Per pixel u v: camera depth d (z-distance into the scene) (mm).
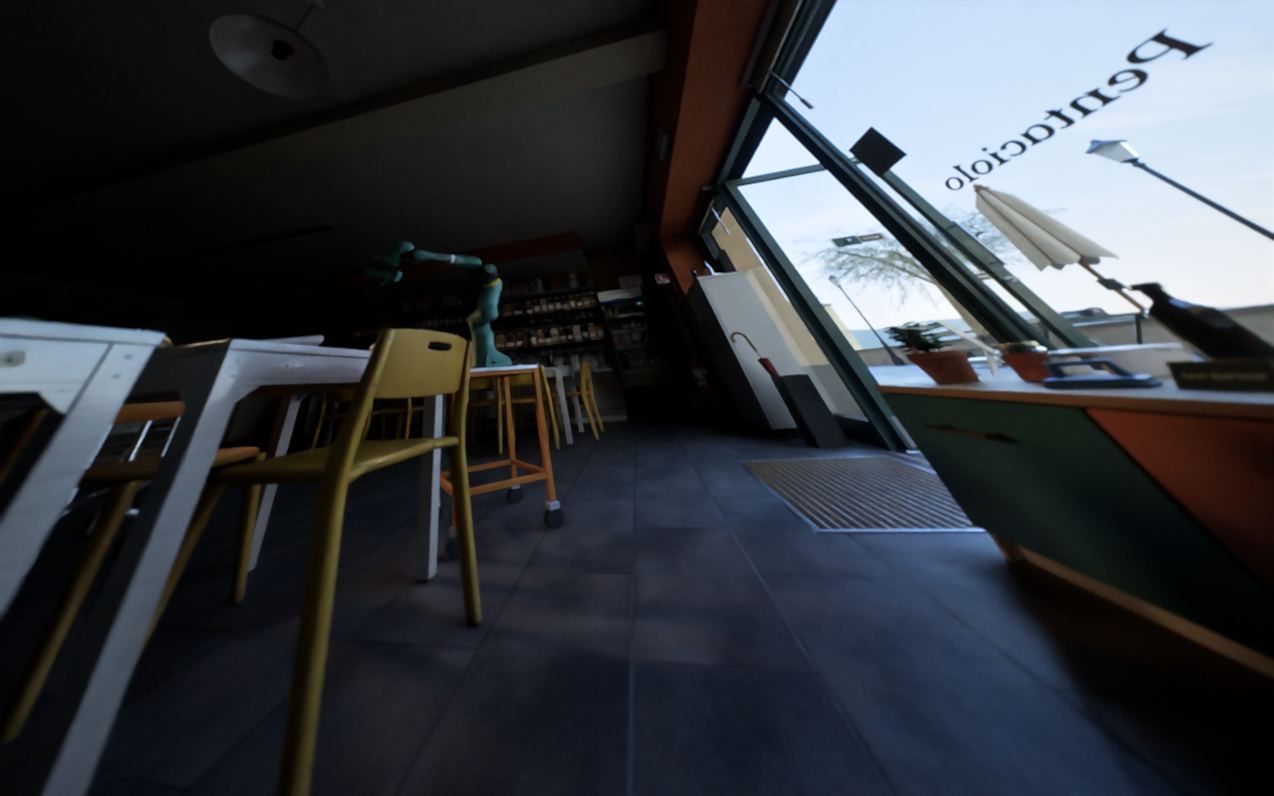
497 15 1903
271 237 4047
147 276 4964
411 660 639
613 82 2172
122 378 470
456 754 466
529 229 4575
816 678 529
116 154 2645
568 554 975
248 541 949
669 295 4664
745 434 2418
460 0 1813
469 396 3644
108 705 385
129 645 411
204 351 614
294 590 917
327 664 648
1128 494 520
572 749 459
